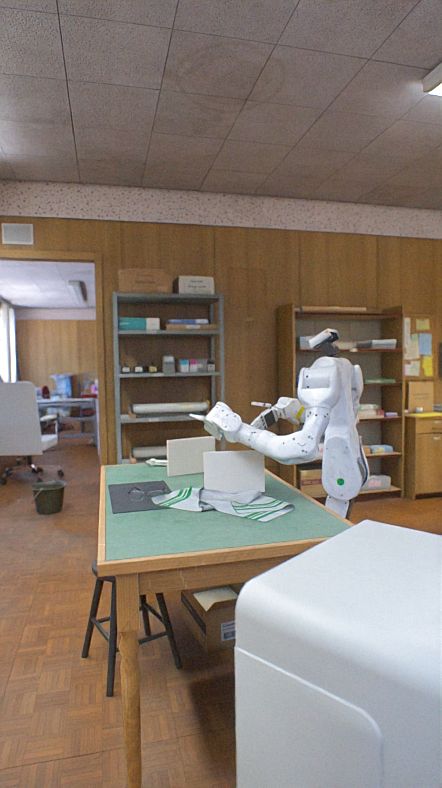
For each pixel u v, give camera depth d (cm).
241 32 219.7
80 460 665.4
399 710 62.9
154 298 387.5
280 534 141.9
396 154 352.9
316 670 71.7
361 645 67.4
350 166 374.3
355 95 273.7
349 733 67.8
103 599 260.9
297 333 451.4
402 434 443.5
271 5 202.7
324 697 70.5
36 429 519.0
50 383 1207.8
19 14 204.1
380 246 469.8
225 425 177.9
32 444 522.7
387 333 462.0
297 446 166.9
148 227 416.1
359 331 466.5
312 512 162.7
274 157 356.6
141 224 414.5
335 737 69.5
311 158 359.0
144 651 211.7
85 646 206.5
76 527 381.9
